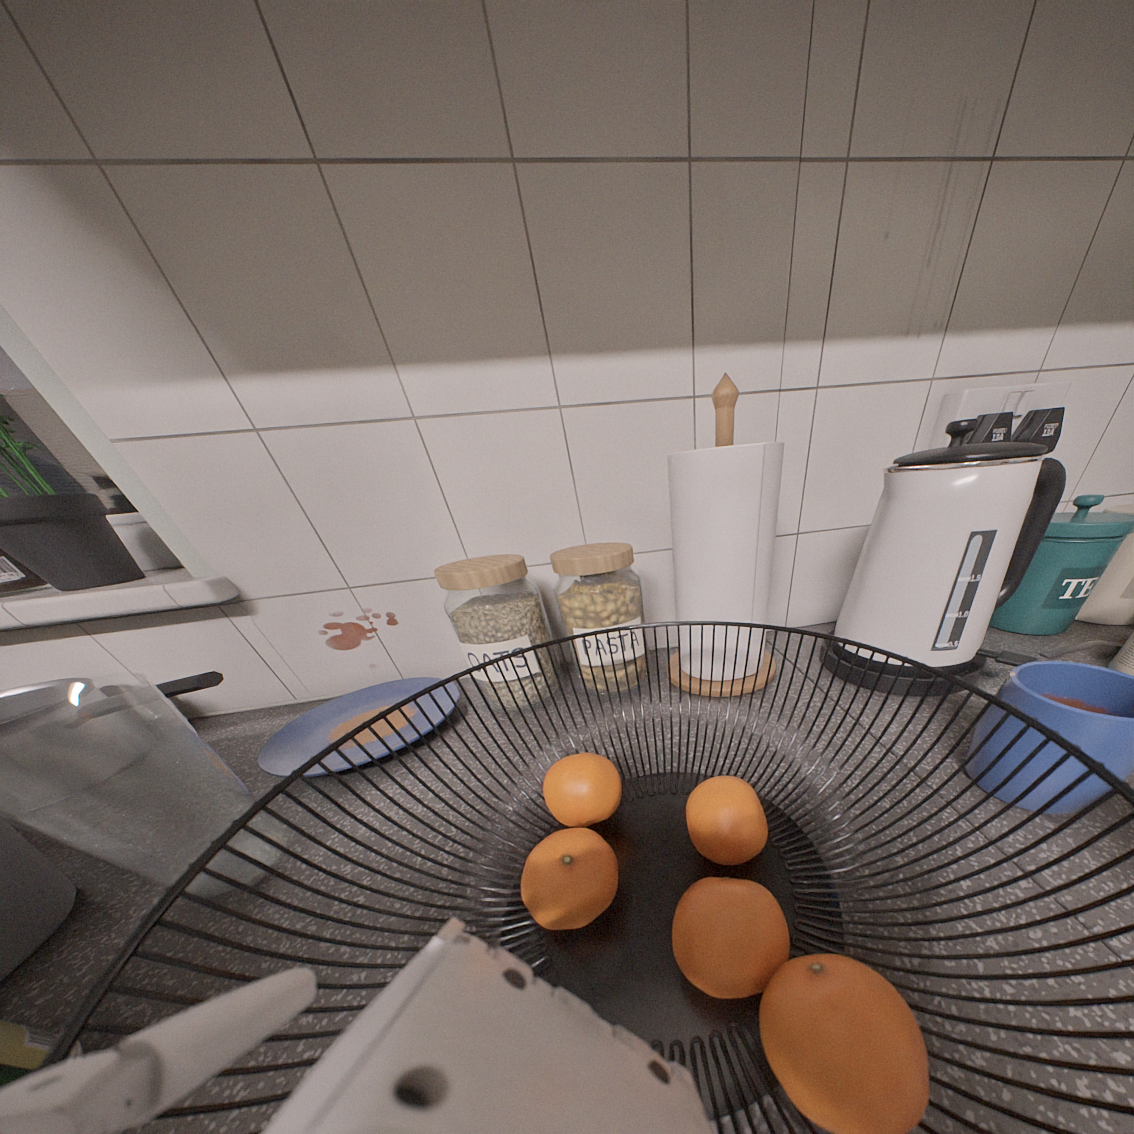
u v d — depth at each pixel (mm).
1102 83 319
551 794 248
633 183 303
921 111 310
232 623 434
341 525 399
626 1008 183
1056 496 361
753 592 374
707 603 377
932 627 360
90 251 276
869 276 362
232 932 235
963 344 408
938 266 367
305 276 300
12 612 367
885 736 344
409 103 265
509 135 280
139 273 285
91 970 222
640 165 299
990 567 331
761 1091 155
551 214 305
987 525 312
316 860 277
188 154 261
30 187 257
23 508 349
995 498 302
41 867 247
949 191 339
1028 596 475
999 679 409
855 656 261
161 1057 61
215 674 358
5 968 221
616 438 399
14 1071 155
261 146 264
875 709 381
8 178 254
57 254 274
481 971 69
